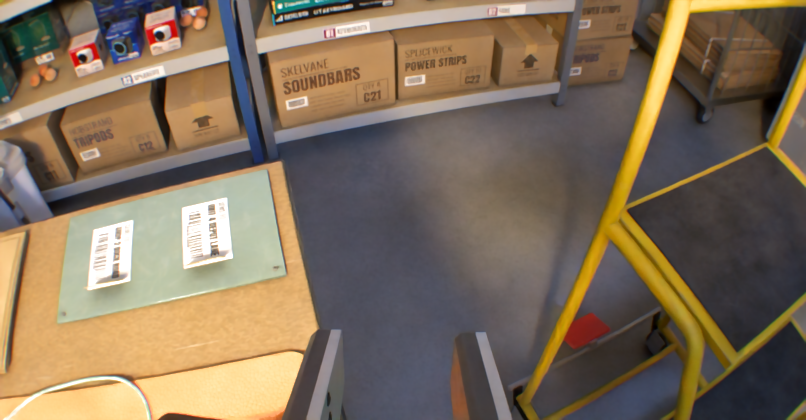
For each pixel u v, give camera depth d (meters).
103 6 1.556
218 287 0.518
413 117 2.070
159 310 0.503
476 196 1.785
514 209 1.744
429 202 1.770
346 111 1.884
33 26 1.488
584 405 1.168
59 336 0.477
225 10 1.444
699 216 0.687
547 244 1.644
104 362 0.460
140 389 0.439
